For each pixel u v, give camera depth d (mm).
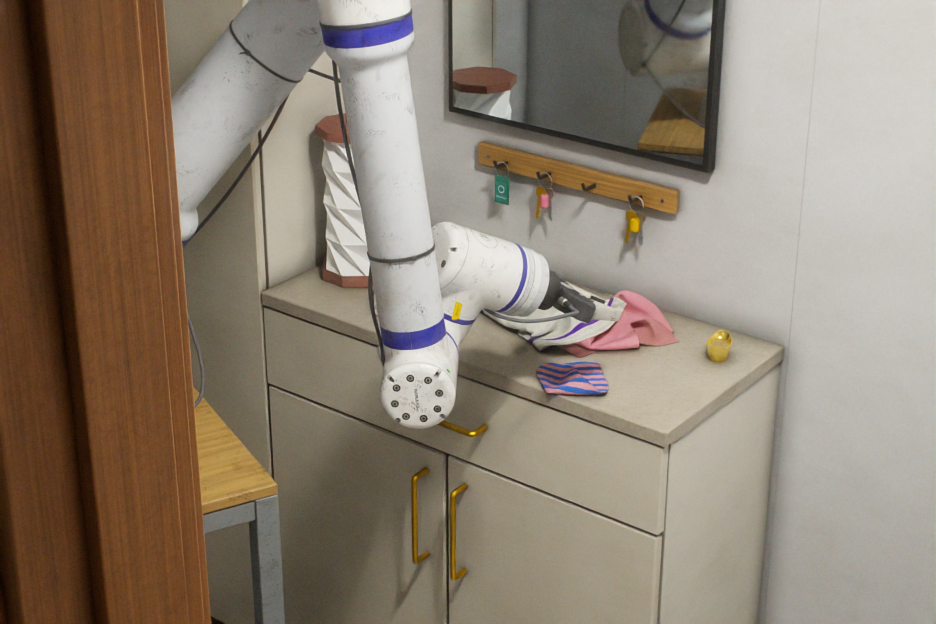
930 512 2482
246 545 3006
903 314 2401
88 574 860
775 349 2536
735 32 2424
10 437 793
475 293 2209
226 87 2100
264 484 2106
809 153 2412
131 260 811
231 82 2097
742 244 2537
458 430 2501
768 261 2518
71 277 783
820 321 2494
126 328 820
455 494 2561
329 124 2697
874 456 2512
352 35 1925
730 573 2613
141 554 871
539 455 2461
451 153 2856
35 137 759
